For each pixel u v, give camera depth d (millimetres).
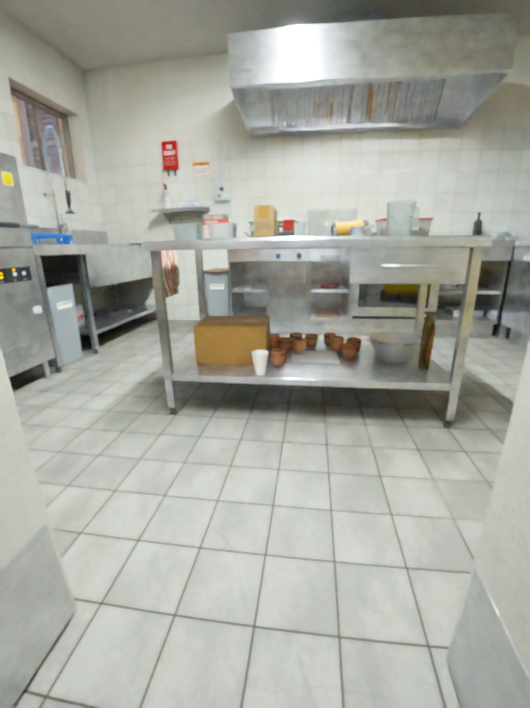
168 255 1884
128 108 3526
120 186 3792
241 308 3836
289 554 955
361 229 1455
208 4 2555
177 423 1699
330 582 869
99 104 3549
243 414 1781
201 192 3697
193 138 3536
